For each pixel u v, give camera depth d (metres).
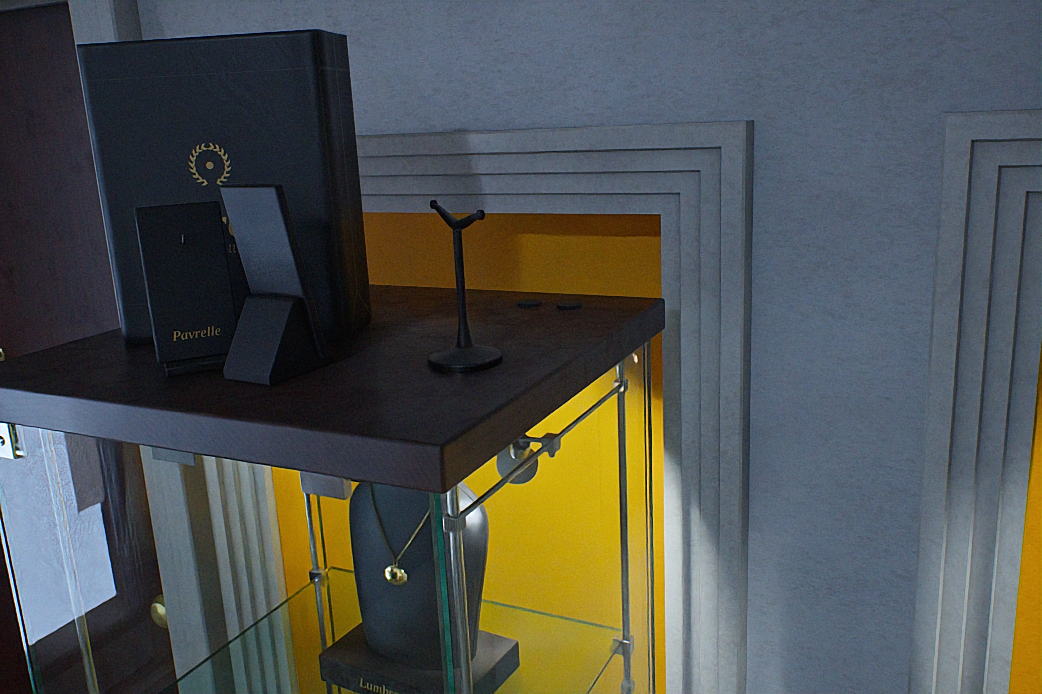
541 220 1.051
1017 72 0.745
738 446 0.892
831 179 0.828
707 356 0.892
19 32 1.409
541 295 0.887
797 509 0.918
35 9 1.382
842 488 0.893
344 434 0.532
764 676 0.980
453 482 0.517
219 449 0.581
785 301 0.873
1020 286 0.767
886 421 0.859
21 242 1.527
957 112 0.757
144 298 0.759
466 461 0.529
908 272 0.819
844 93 0.806
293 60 0.694
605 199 0.912
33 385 0.663
